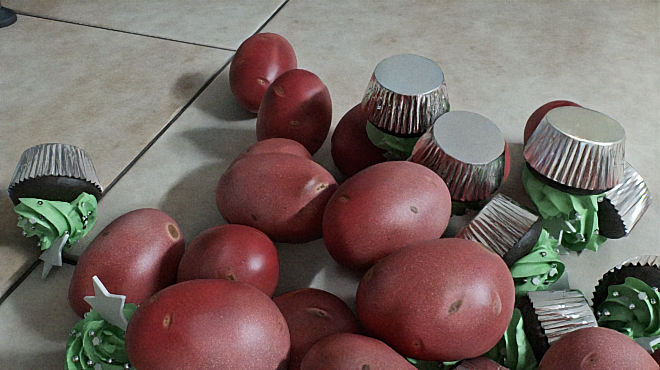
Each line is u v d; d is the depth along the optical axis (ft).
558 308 1.400
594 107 2.369
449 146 1.627
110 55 2.645
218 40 2.736
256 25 2.837
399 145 1.811
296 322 1.389
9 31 2.794
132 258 1.528
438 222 1.476
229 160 2.137
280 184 1.541
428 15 2.910
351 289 1.730
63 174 1.752
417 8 2.961
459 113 1.702
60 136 2.235
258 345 1.244
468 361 1.302
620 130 1.575
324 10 2.946
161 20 2.870
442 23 2.853
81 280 1.520
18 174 1.763
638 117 2.322
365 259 1.433
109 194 2.011
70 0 3.015
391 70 1.777
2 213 1.949
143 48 2.689
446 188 1.513
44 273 1.745
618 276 1.518
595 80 2.506
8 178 2.069
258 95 2.207
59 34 2.776
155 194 2.011
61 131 2.257
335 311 1.413
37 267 1.790
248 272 1.436
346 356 1.182
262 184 1.549
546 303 1.413
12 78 2.513
